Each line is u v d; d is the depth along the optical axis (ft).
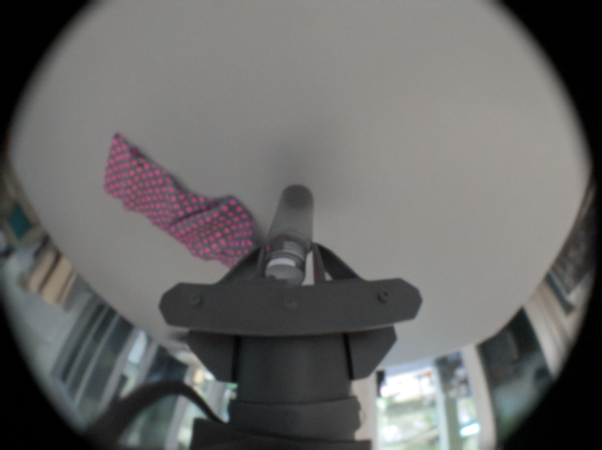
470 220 0.632
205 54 0.400
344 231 0.725
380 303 0.231
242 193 0.668
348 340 0.291
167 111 0.502
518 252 0.699
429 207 0.626
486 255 0.733
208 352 0.267
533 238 0.627
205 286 0.250
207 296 0.239
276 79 0.447
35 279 1.242
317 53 0.395
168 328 1.718
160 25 0.321
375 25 0.324
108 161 0.579
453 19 0.245
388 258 0.788
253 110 0.502
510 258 0.731
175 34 0.349
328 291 0.248
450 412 6.668
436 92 0.402
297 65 0.420
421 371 12.814
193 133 0.549
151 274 1.075
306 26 0.350
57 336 6.539
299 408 0.169
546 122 0.300
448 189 0.573
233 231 0.763
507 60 0.250
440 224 0.661
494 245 0.691
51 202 0.821
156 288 1.180
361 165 0.572
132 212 0.773
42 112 0.403
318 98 0.470
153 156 0.600
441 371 8.957
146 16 0.287
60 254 2.007
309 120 0.509
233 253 0.742
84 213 0.829
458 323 1.183
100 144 0.564
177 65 0.414
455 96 0.392
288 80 0.446
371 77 0.416
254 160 0.594
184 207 0.698
